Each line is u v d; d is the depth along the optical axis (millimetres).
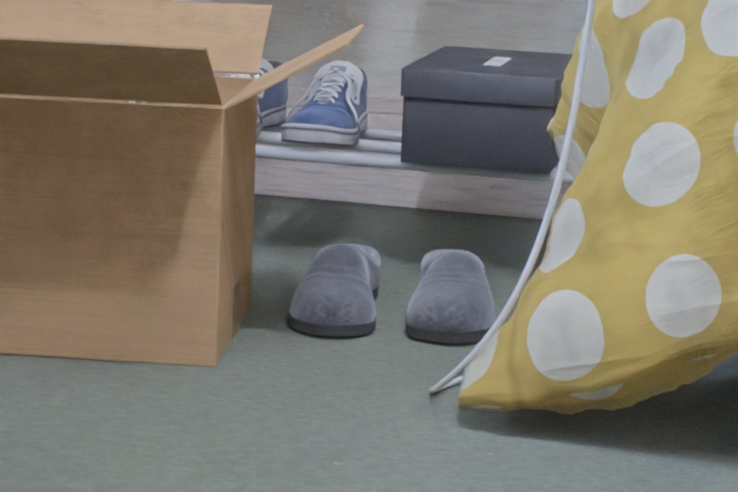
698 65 1792
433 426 1868
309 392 1965
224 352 2104
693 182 1769
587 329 1793
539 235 1836
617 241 1793
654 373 1767
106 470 1694
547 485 1709
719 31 1787
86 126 2001
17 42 1870
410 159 2485
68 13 2348
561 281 1821
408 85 2463
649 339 1760
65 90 1976
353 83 2673
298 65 2043
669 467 1775
